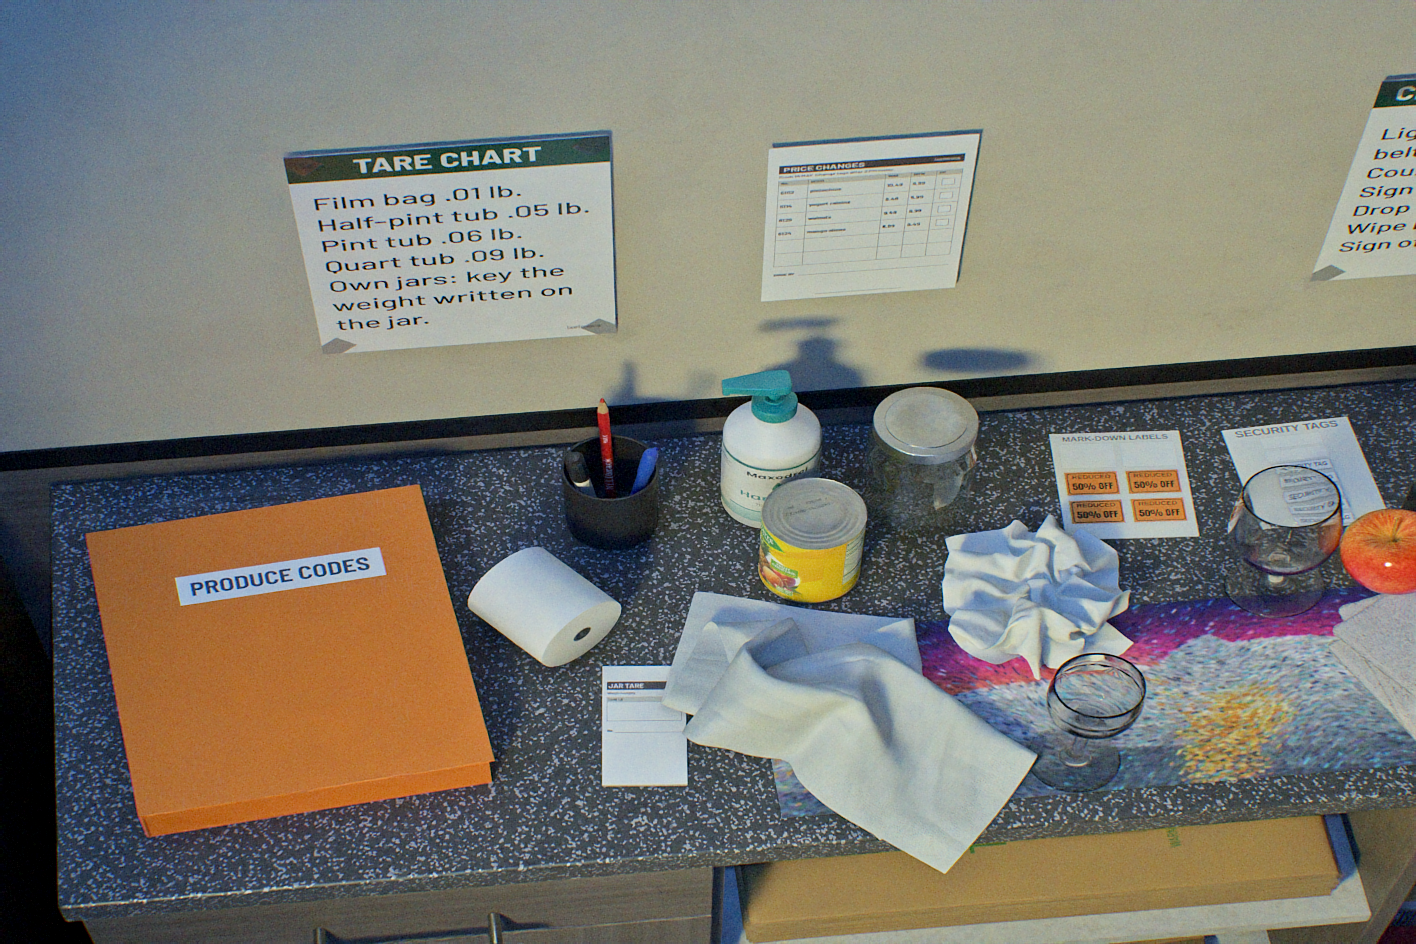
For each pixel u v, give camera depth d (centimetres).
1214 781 226.4
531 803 225.0
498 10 193.4
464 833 223.4
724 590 236.6
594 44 197.7
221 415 236.6
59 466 240.8
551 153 207.5
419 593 231.0
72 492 241.8
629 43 198.0
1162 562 238.4
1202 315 237.9
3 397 230.8
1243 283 234.0
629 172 211.7
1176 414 247.3
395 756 222.4
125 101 198.2
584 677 231.6
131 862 221.7
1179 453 244.8
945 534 239.9
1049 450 245.0
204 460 242.3
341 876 221.2
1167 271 231.2
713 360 236.6
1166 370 244.8
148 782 220.9
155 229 212.2
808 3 196.1
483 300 223.9
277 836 223.1
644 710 229.6
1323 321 240.7
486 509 241.1
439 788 225.1
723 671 231.3
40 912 244.6
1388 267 232.8
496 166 208.2
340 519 235.2
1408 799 227.1
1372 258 231.4
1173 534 239.9
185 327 224.3
